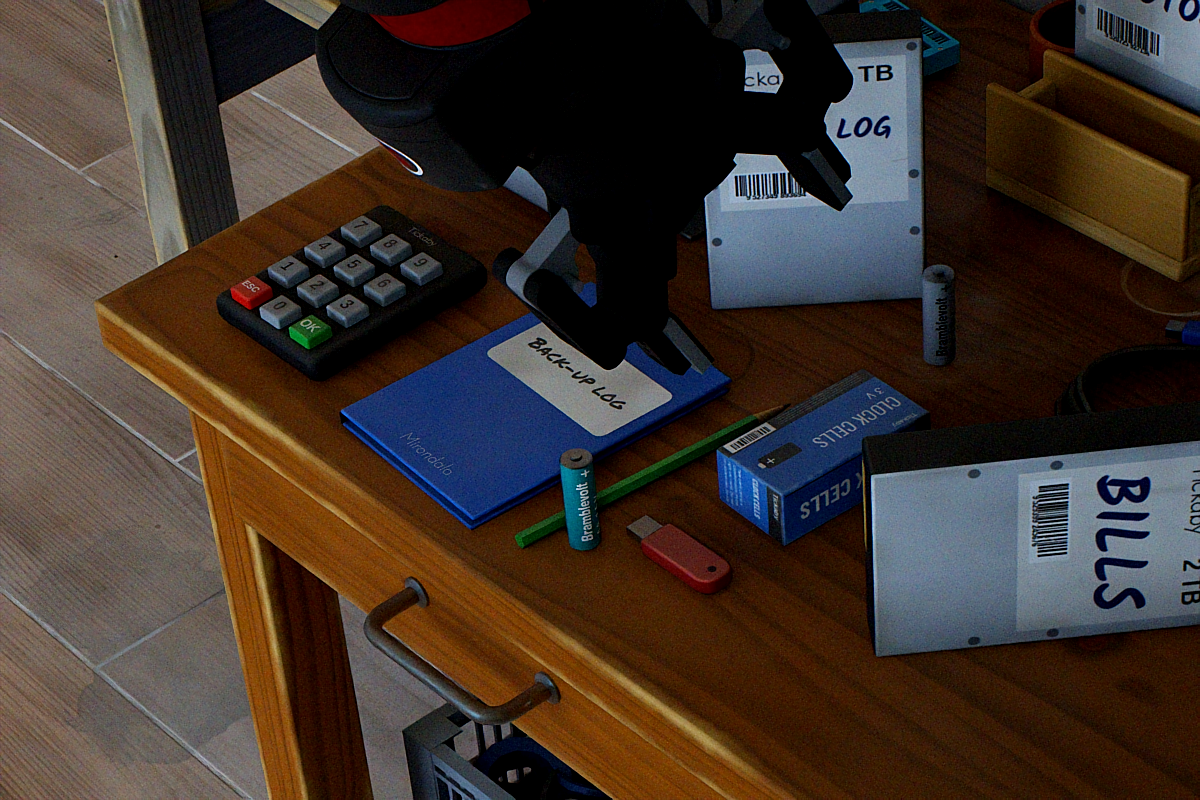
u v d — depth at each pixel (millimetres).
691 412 1480
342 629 1761
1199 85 1484
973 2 1700
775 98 1110
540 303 1067
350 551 1573
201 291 1615
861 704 1319
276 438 1522
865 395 1421
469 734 2409
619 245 1102
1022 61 1651
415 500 1464
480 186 1001
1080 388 1430
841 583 1376
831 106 1447
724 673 1346
